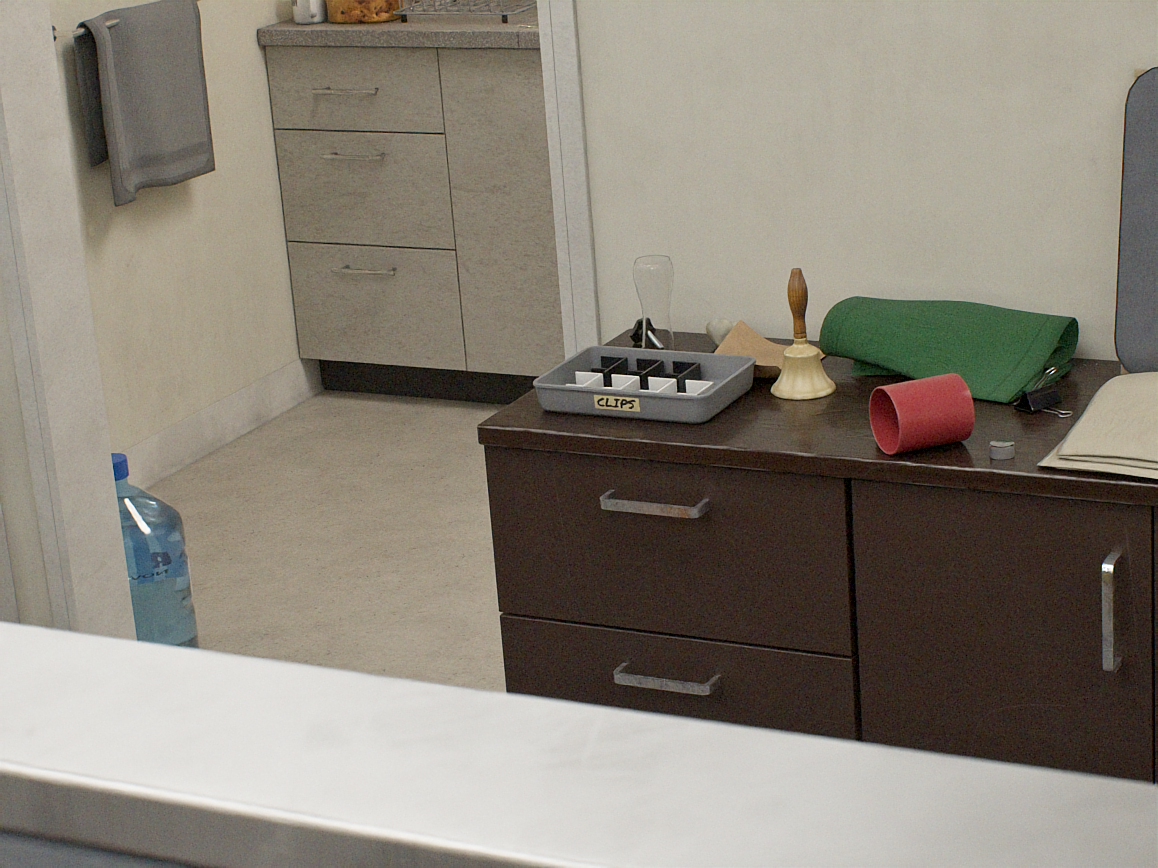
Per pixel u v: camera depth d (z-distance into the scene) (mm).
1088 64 3161
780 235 3425
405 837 741
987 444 2986
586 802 750
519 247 5728
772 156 3395
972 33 3216
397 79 5736
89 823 796
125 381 5507
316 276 6006
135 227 5496
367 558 5070
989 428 3040
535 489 3205
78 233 4135
